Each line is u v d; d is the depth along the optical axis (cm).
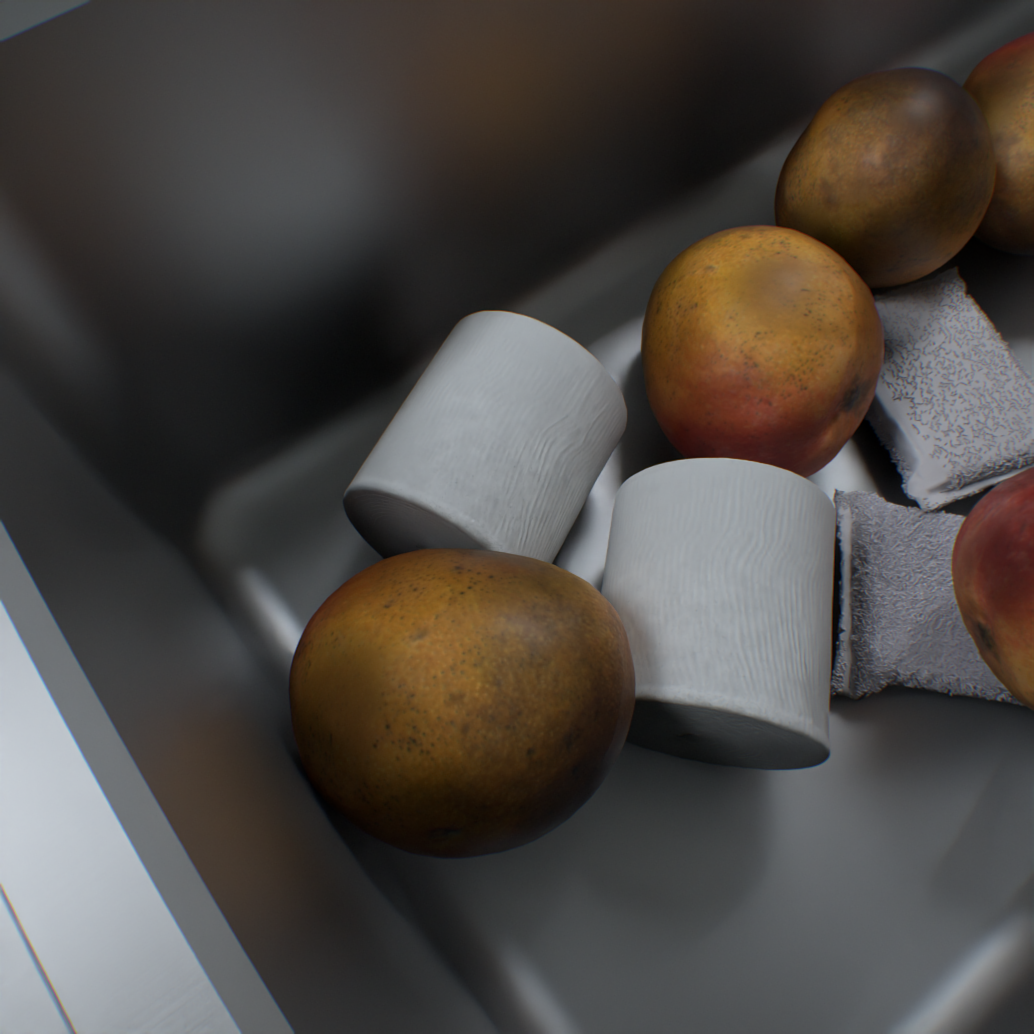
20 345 31.8
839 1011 38.2
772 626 35.1
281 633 44.7
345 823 35.0
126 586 26.3
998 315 54.9
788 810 42.0
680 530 37.3
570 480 40.3
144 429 40.8
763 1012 38.2
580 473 40.9
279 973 16.1
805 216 47.8
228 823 19.7
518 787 30.2
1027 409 47.5
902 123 42.4
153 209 33.2
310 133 35.3
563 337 40.6
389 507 38.6
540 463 38.9
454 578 32.5
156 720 19.8
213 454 46.0
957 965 38.7
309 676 32.5
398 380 50.7
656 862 40.9
